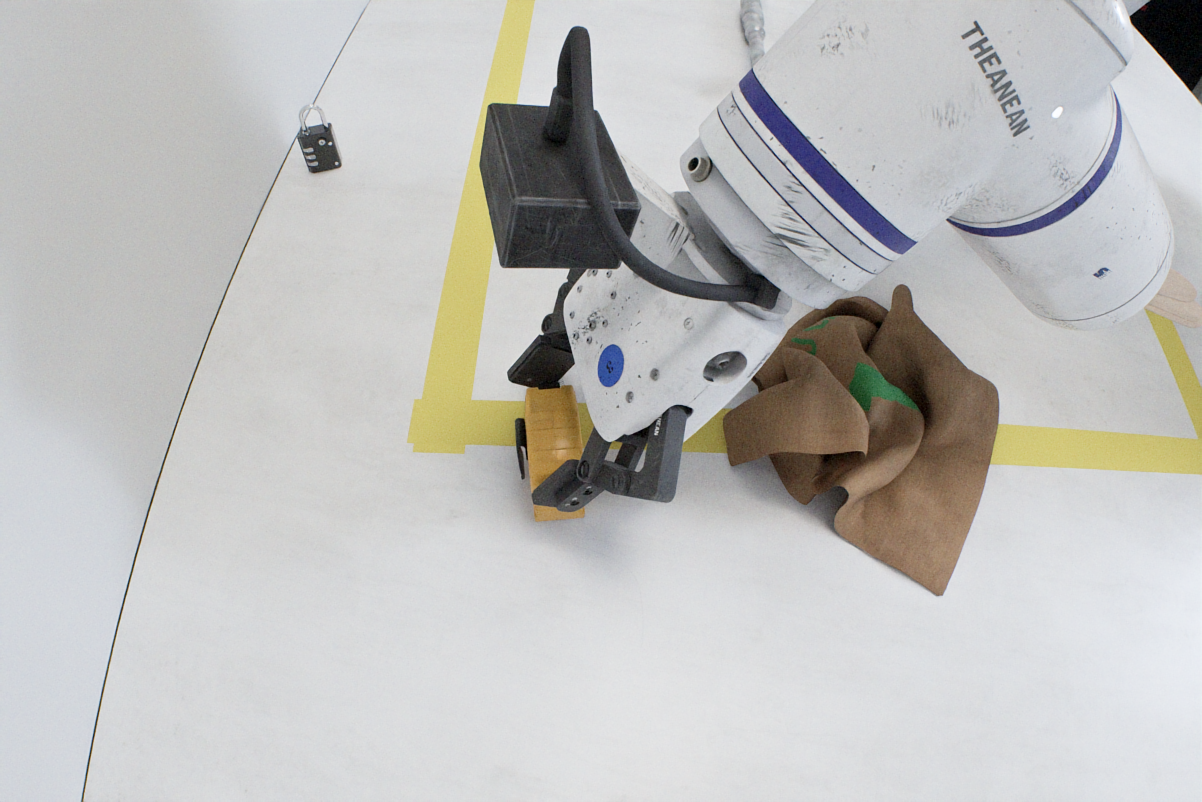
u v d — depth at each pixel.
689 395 0.303
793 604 0.405
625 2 0.746
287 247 0.550
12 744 0.294
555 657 0.393
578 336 0.349
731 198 0.242
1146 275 0.256
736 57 0.683
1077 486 0.437
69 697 0.347
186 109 0.431
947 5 0.169
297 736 0.371
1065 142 0.194
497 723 0.376
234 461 0.455
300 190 0.585
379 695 0.383
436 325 0.505
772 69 0.221
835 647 0.391
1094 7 0.149
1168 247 0.255
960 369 0.405
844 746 0.364
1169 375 0.484
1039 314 0.313
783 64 0.216
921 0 0.174
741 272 0.284
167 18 0.382
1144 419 0.463
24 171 0.287
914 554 0.409
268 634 0.399
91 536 0.375
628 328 0.312
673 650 0.394
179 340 0.467
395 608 0.407
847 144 0.208
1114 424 0.461
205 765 0.362
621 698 0.382
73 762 0.344
